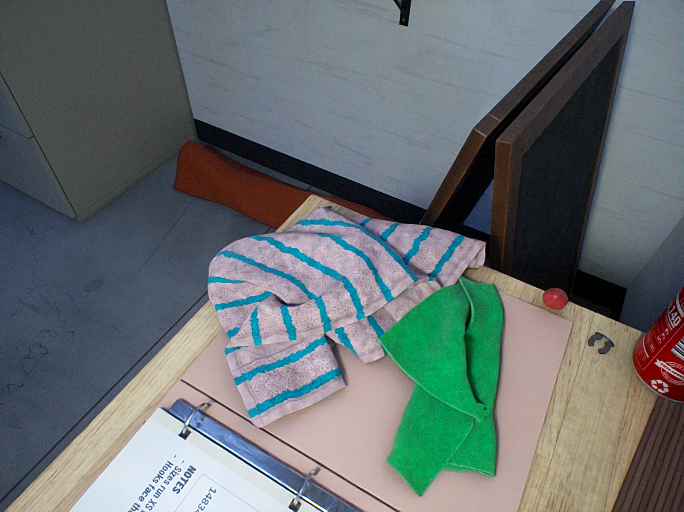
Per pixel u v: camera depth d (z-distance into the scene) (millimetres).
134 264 1567
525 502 374
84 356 1343
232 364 425
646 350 428
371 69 1381
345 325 448
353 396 426
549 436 408
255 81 1647
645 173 1172
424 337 448
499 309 480
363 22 1299
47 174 1500
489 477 383
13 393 1267
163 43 1678
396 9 1229
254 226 1693
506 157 565
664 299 1045
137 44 1589
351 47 1368
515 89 630
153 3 1580
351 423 409
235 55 1617
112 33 1496
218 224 1696
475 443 388
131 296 1482
